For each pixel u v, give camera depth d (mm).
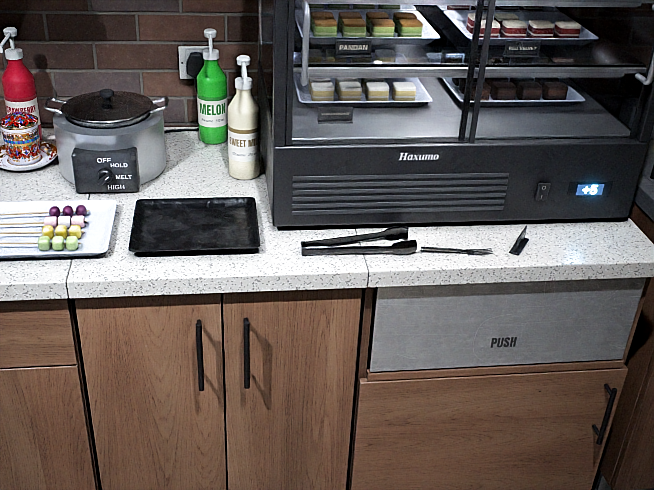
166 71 2088
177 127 2143
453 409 1817
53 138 2046
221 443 1778
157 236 1636
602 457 2196
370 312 1668
